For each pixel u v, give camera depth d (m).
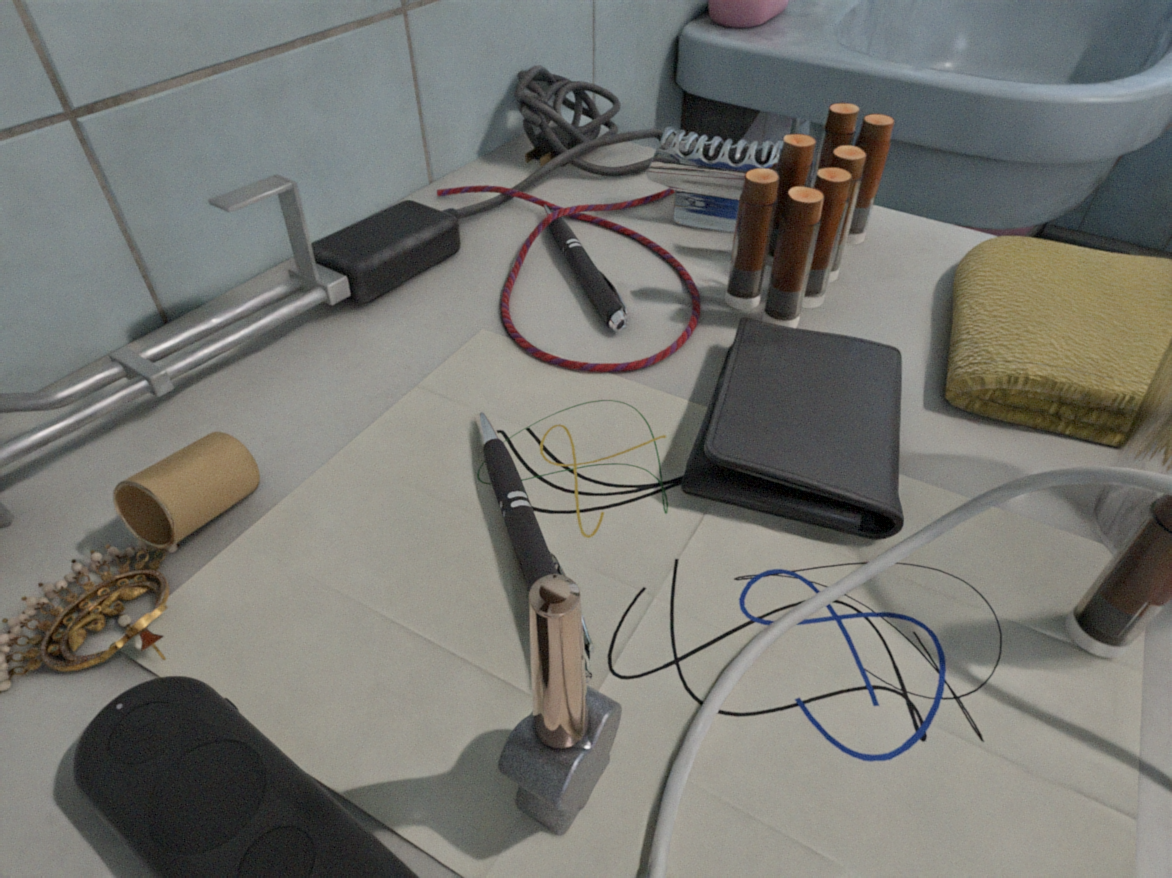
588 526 0.296
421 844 0.213
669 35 0.709
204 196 0.391
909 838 0.214
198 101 0.371
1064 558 0.285
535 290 0.420
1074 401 0.331
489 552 0.286
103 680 0.250
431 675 0.250
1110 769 0.229
